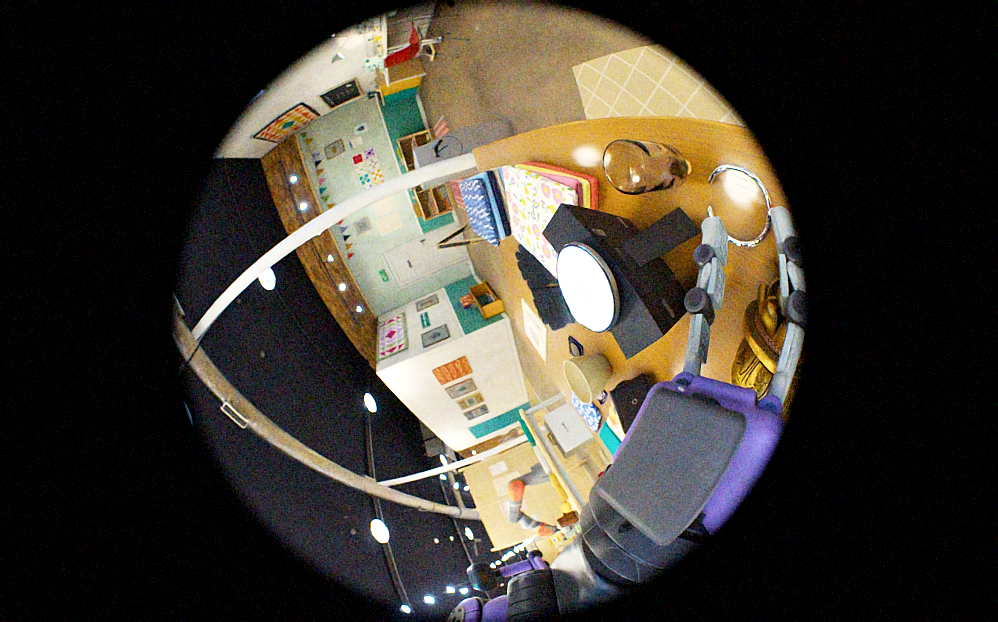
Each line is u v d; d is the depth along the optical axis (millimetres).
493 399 6184
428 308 5809
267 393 2194
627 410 286
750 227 88
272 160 2860
